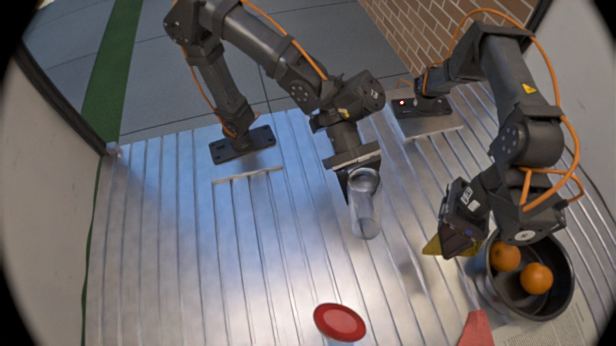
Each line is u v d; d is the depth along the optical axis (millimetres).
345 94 455
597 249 654
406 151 819
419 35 2011
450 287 625
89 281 629
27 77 537
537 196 328
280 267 653
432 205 730
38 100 585
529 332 565
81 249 653
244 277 653
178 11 440
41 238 524
